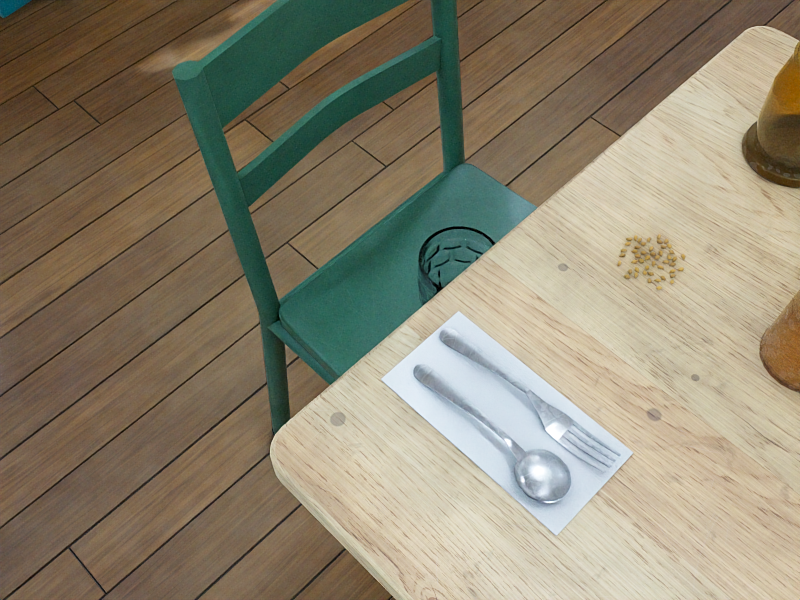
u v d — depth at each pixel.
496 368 0.790
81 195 1.904
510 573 0.708
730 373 0.801
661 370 0.804
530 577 0.706
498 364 0.793
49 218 1.872
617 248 0.878
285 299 1.240
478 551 0.718
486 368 0.806
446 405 0.786
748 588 0.699
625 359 0.811
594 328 0.829
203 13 2.213
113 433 1.604
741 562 0.710
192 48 2.146
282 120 2.013
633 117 2.000
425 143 1.968
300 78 2.084
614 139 1.965
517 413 0.781
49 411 1.630
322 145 1.970
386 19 2.190
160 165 1.946
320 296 1.202
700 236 0.884
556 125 1.990
